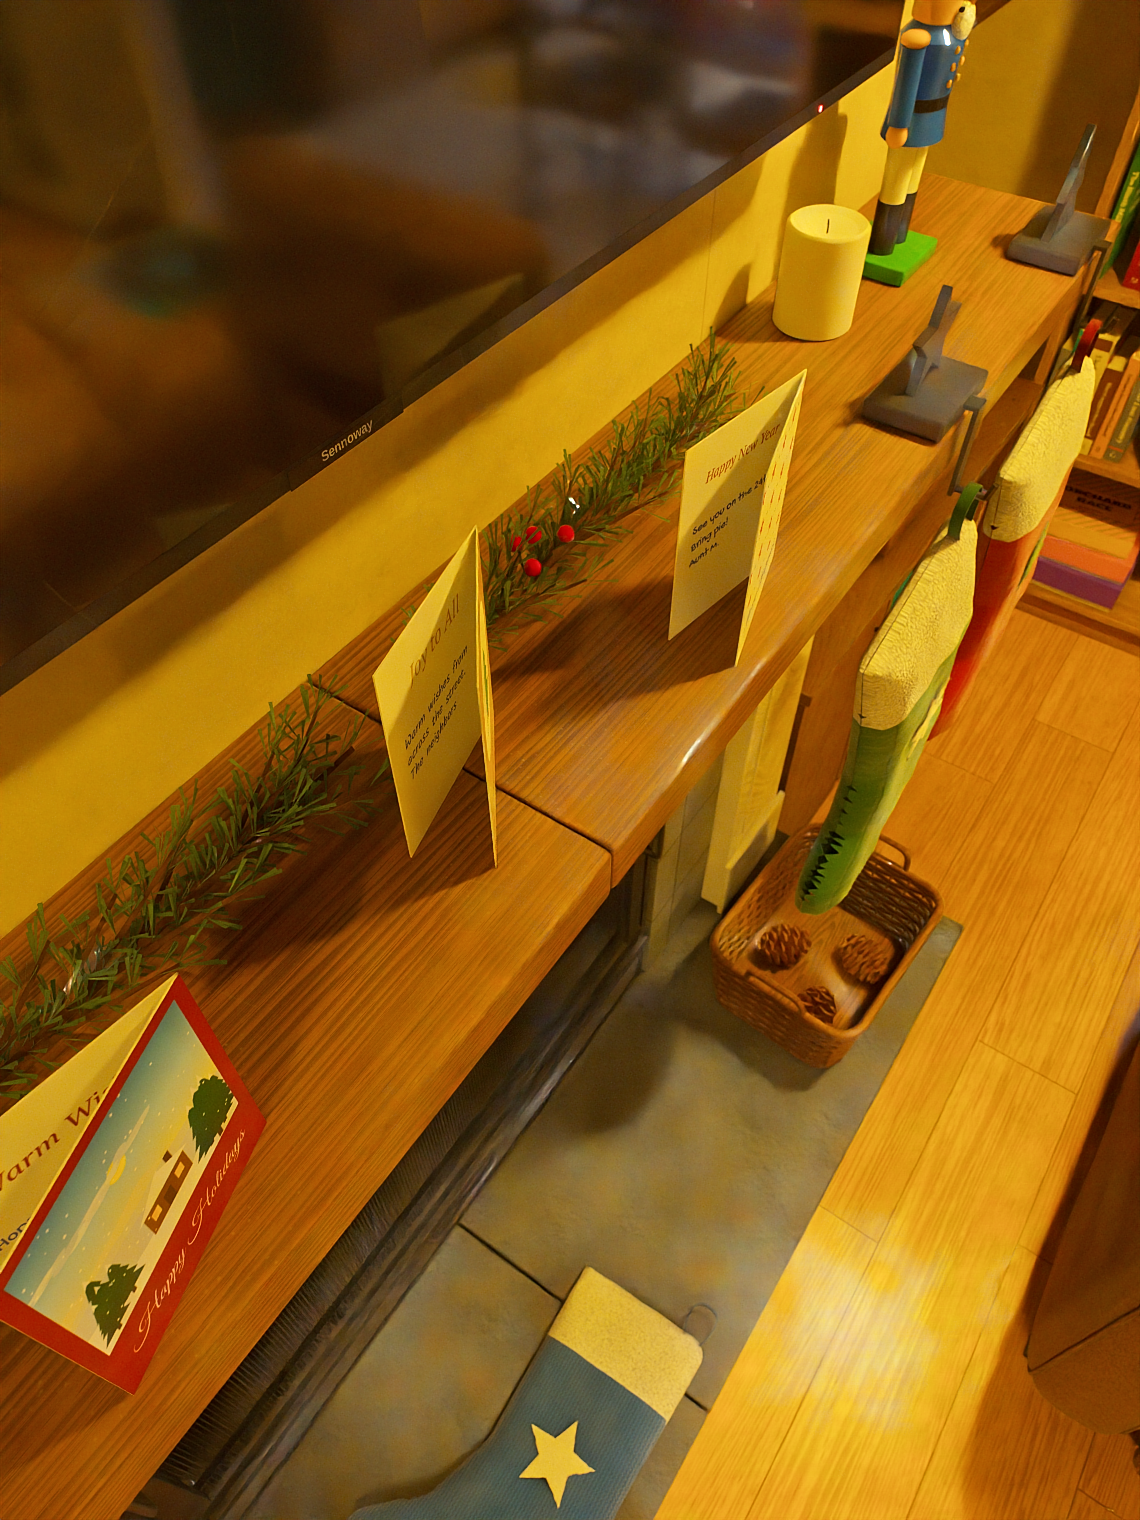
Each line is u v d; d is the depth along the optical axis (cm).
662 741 58.7
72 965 46.1
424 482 63.2
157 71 30.9
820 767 199.7
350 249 40.1
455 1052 47.6
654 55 50.6
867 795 102.7
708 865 165.8
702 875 166.9
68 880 53.2
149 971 49.7
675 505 72.0
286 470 42.6
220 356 37.3
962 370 79.7
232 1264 41.6
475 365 62.3
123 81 30.2
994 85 218.7
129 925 48.2
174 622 51.5
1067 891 209.5
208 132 33.1
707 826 155.3
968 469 196.8
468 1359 131.2
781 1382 155.9
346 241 39.8
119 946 50.6
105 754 51.5
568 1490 118.4
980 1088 184.1
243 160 34.6
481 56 41.3
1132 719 238.1
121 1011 48.5
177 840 49.1
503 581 61.7
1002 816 221.1
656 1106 151.3
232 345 37.5
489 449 67.4
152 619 50.2
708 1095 152.3
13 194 29.1
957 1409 153.7
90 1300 34.3
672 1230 140.7
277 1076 46.5
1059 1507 146.4
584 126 48.6
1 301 30.1
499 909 51.9
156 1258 38.1
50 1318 32.3
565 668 62.2
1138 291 202.3
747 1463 149.6
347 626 63.2
